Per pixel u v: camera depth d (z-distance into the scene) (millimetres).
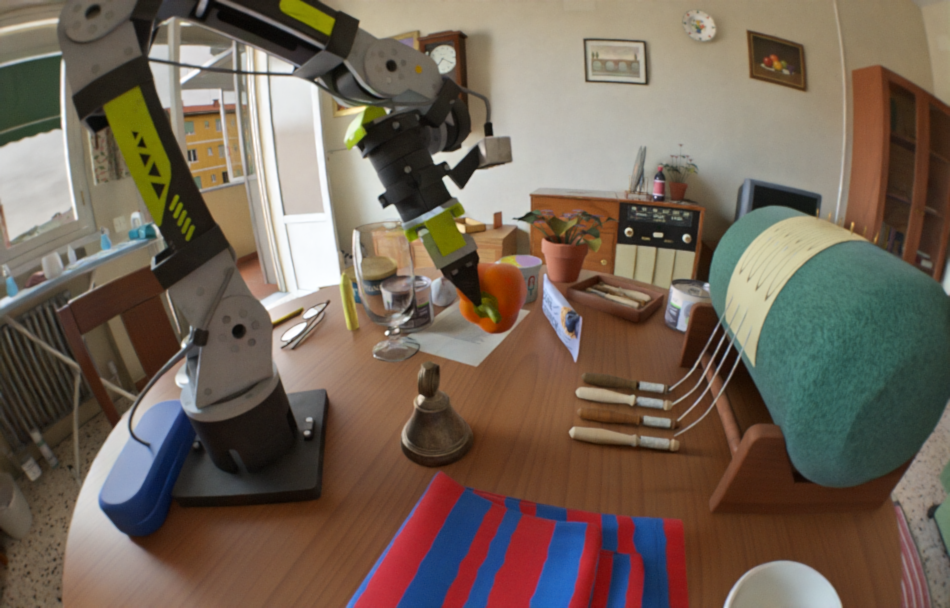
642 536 209
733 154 1775
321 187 2312
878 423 116
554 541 210
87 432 1258
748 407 322
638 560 185
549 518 236
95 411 1397
